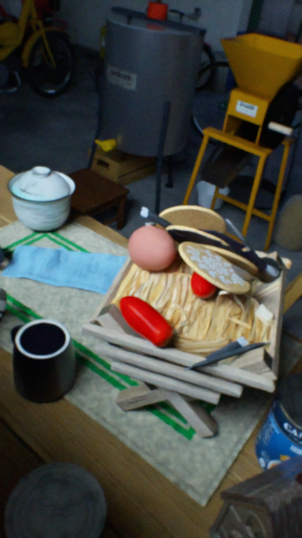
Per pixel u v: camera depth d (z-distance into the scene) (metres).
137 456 0.560
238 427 0.606
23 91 4.284
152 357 0.537
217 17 4.727
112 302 0.549
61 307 0.749
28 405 0.599
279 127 1.889
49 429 0.575
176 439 0.581
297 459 0.476
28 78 3.922
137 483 0.533
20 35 3.648
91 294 0.783
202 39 2.185
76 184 2.400
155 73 2.137
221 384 0.506
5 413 0.586
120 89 2.229
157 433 0.584
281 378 0.683
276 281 0.622
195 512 0.515
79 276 0.804
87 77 4.899
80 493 0.409
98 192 2.359
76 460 0.547
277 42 2.019
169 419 0.603
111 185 2.438
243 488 0.438
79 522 0.389
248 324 0.535
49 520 0.388
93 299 0.773
